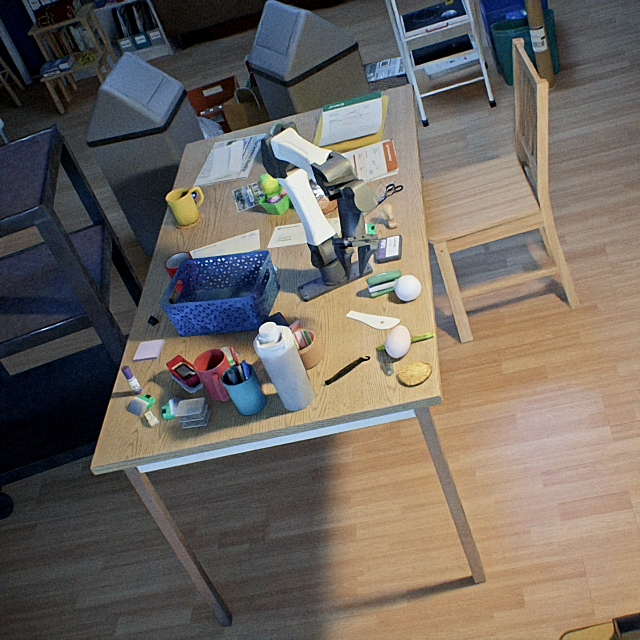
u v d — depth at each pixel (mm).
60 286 3184
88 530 3250
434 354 2276
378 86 5169
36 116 6419
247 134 3495
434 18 4590
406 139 3122
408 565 2761
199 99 5429
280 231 2906
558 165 4134
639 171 3926
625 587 2509
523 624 2512
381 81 5134
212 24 6397
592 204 3845
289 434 2247
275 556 2929
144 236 4453
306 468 3177
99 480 3429
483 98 4795
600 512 2710
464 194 3321
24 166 3039
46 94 6693
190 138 4311
